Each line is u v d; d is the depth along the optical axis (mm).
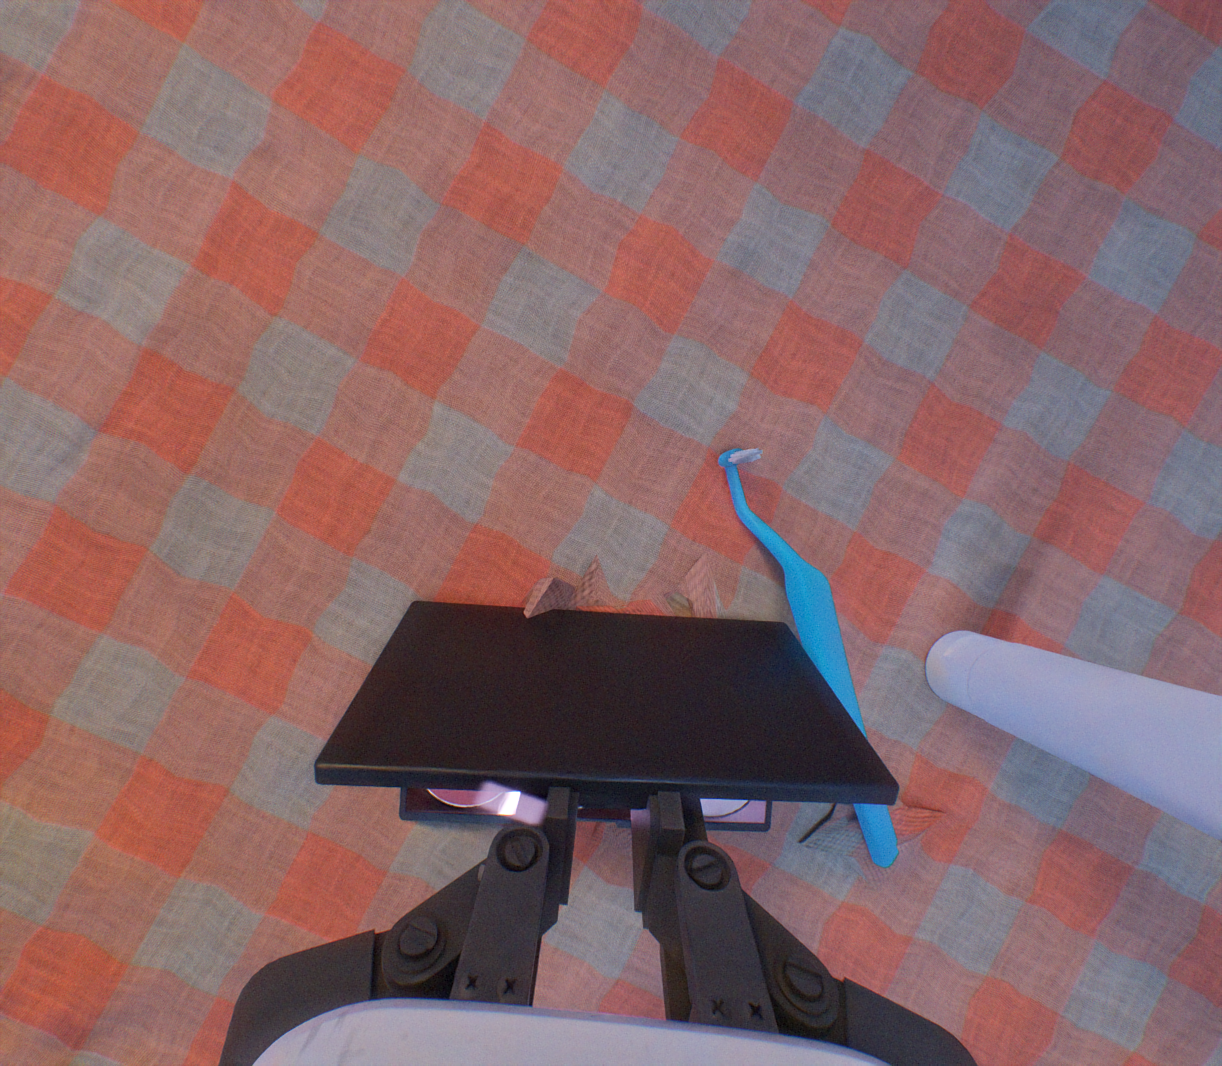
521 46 184
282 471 182
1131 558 202
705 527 191
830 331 192
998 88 195
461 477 186
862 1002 89
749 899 102
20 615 178
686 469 191
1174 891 206
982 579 199
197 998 184
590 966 192
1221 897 207
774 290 192
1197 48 200
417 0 182
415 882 188
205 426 180
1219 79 200
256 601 182
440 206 183
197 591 181
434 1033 69
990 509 198
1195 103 200
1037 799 202
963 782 200
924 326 195
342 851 186
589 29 186
